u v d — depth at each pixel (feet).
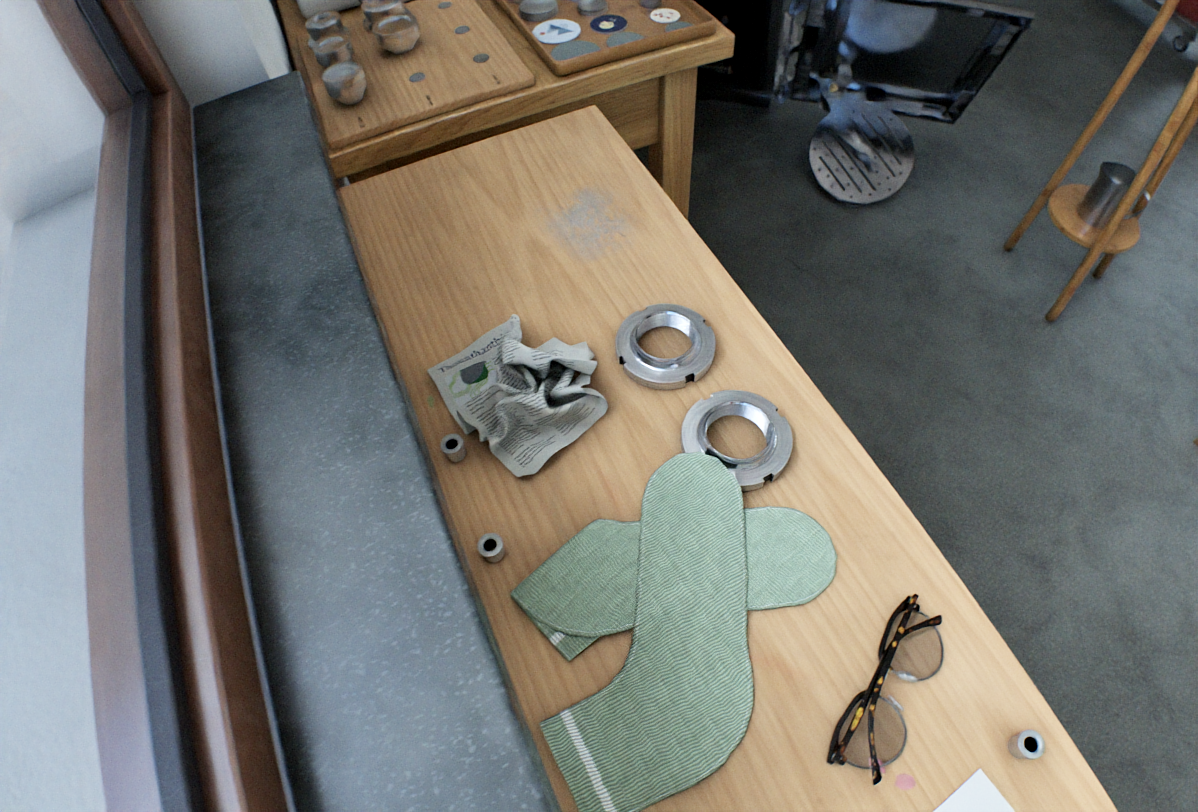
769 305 5.470
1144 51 3.862
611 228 2.315
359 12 3.250
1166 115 6.891
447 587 1.061
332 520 1.131
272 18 2.883
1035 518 4.369
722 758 1.401
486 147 2.597
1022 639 3.945
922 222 5.940
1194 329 5.188
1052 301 5.393
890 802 1.346
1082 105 6.955
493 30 2.960
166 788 0.752
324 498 1.155
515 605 1.617
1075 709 3.695
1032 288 5.476
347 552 1.099
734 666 1.505
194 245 1.485
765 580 1.613
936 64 5.533
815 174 6.094
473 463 1.834
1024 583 4.134
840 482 1.758
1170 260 5.627
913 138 6.620
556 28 2.983
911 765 1.383
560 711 1.482
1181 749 3.496
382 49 2.926
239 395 1.284
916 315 5.355
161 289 1.275
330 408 1.258
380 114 2.631
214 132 1.795
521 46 2.951
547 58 2.785
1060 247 5.733
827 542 1.656
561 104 2.854
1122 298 5.392
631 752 1.412
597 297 2.145
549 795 0.924
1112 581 4.098
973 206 6.044
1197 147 6.571
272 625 1.035
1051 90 7.112
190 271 1.395
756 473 1.736
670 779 1.377
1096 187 4.639
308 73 2.856
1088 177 6.262
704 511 1.702
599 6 3.044
